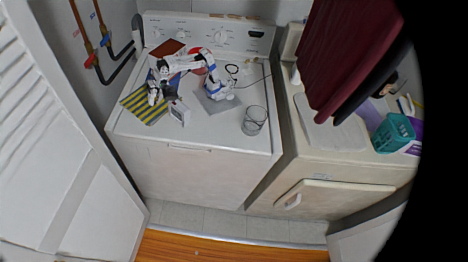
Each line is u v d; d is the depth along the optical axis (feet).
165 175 3.517
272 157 2.472
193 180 3.493
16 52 1.007
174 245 4.296
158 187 4.105
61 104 1.422
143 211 4.051
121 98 2.921
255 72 3.267
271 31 3.216
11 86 1.048
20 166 1.187
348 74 1.335
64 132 1.517
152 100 2.308
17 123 1.095
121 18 3.357
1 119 0.990
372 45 1.099
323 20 1.586
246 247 4.252
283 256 4.104
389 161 2.257
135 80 3.194
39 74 1.192
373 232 2.912
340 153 2.356
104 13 2.815
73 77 2.361
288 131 2.749
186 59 2.190
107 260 2.728
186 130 2.573
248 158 2.581
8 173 1.087
